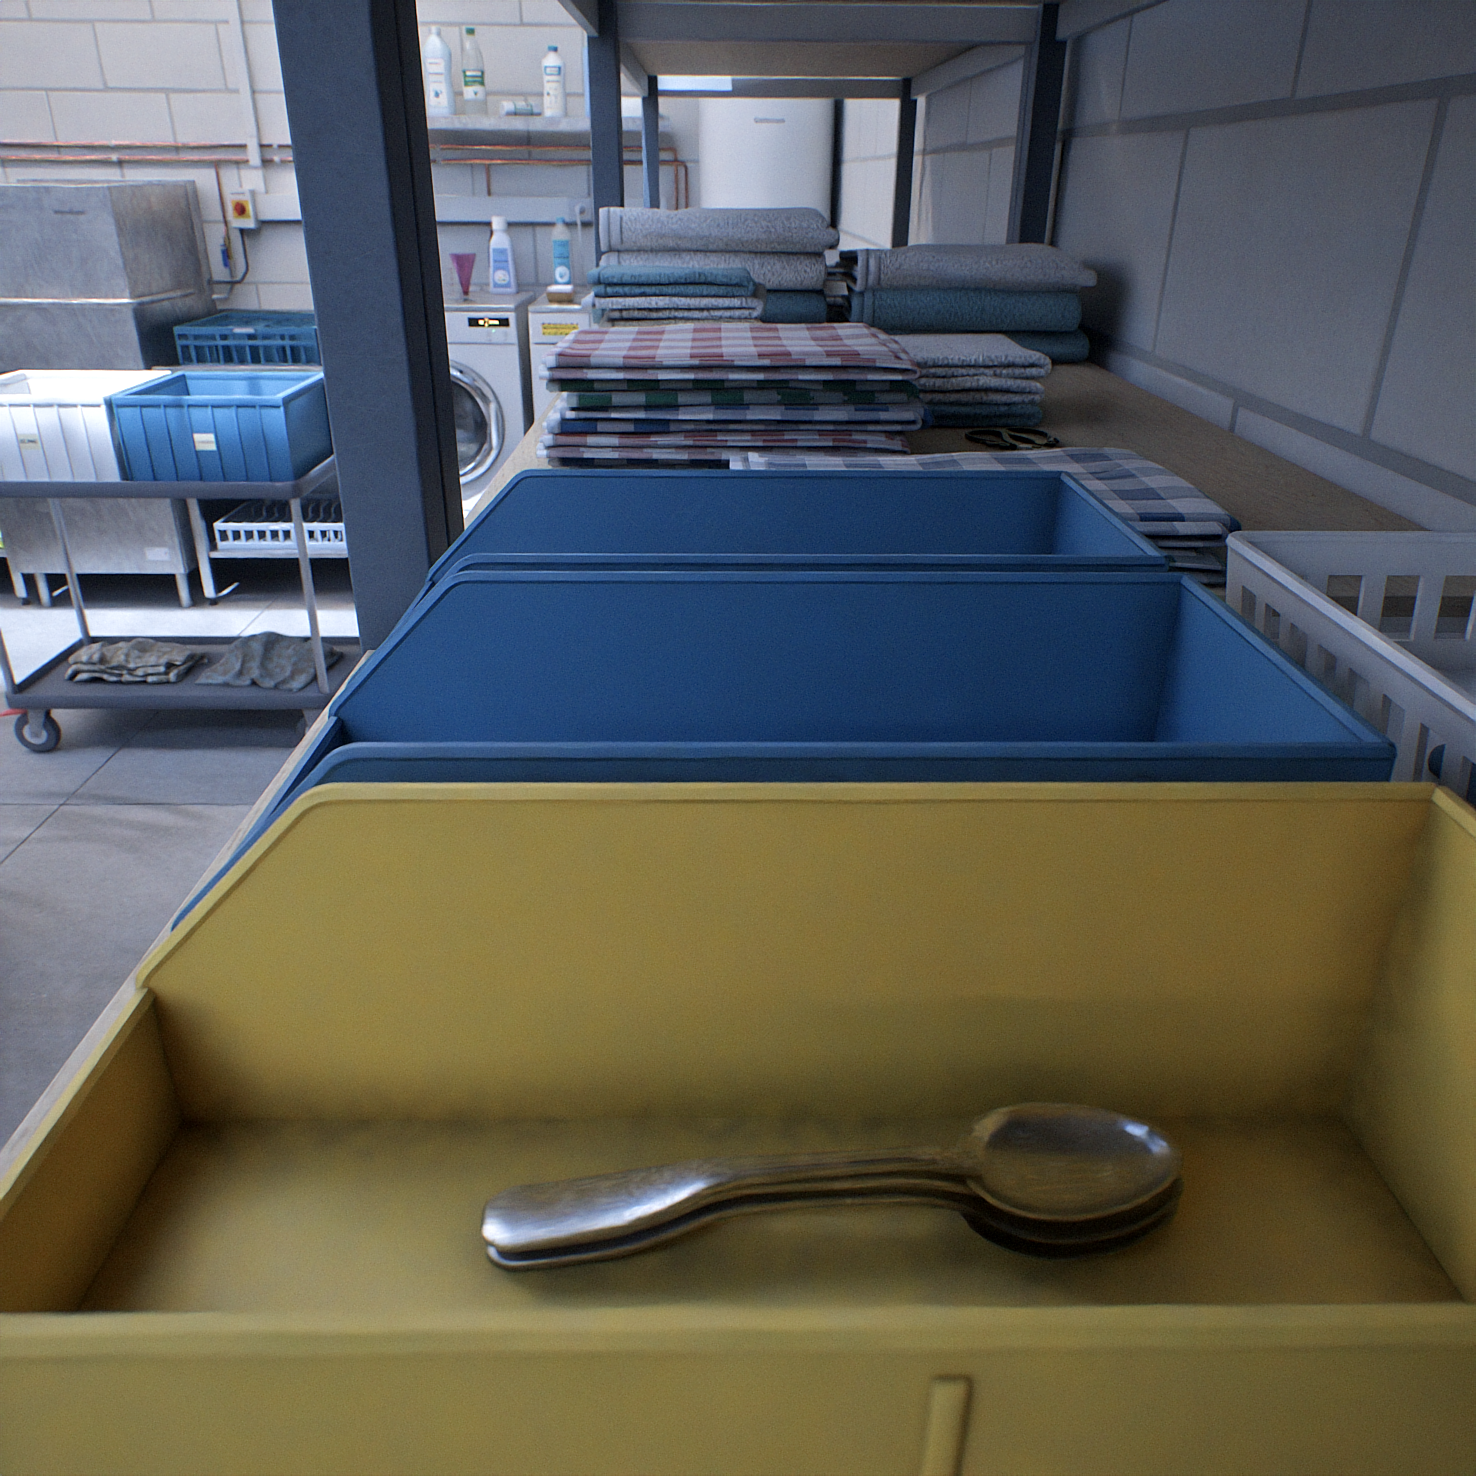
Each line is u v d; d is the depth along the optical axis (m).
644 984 0.244
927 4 1.521
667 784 0.226
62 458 3.057
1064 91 1.560
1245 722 0.308
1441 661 0.502
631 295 1.054
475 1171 0.245
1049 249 1.388
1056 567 0.366
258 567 5.052
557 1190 0.227
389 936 0.238
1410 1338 0.120
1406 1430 0.127
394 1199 0.238
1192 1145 0.253
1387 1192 0.242
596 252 1.571
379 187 0.447
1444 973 0.224
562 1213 0.222
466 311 4.158
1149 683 0.364
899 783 0.227
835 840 0.230
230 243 4.674
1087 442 0.953
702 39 1.487
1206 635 0.332
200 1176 0.244
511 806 0.225
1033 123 1.513
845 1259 0.226
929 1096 0.258
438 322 0.524
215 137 4.514
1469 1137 0.216
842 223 4.259
